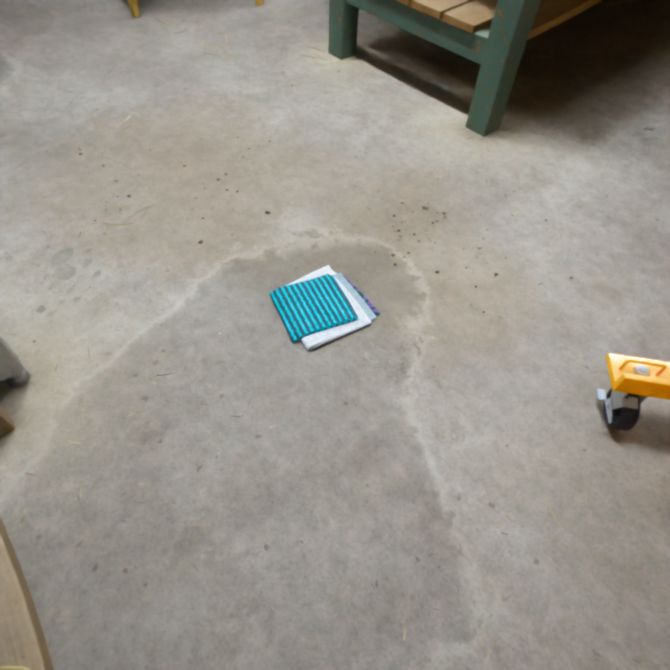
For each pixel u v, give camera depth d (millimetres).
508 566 665
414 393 831
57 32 1661
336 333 896
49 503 706
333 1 1520
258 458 753
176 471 738
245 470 740
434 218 1124
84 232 1068
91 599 633
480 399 826
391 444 771
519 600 640
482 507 713
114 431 777
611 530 699
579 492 731
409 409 811
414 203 1157
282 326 917
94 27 1705
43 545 672
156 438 770
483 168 1251
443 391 835
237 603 631
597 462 761
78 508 702
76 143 1280
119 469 738
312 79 1532
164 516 696
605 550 682
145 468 740
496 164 1263
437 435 783
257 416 797
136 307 938
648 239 1090
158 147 1279
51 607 629
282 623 618
